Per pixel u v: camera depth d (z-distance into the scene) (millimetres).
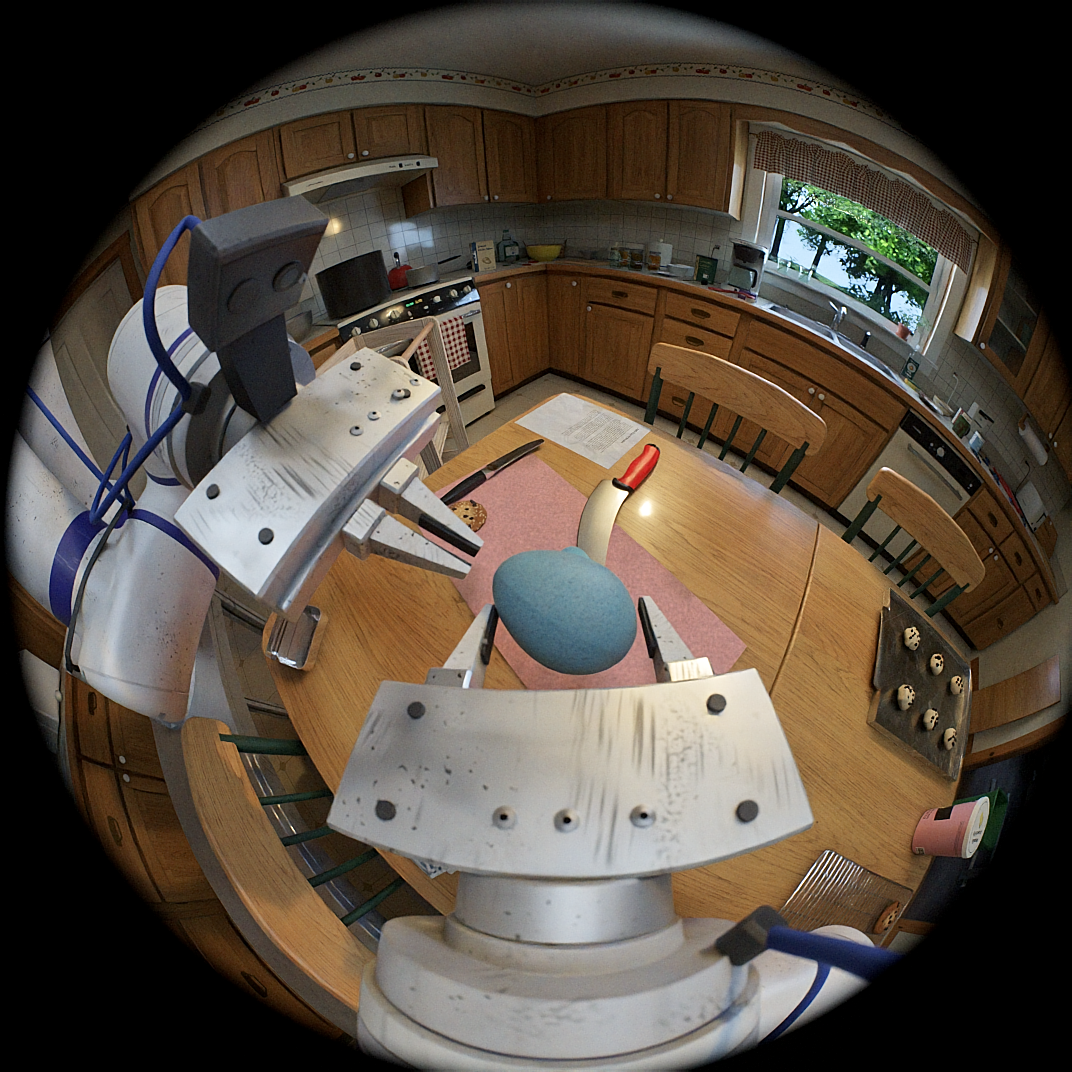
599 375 1905
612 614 128
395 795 57
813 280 945
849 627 331
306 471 92
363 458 107
